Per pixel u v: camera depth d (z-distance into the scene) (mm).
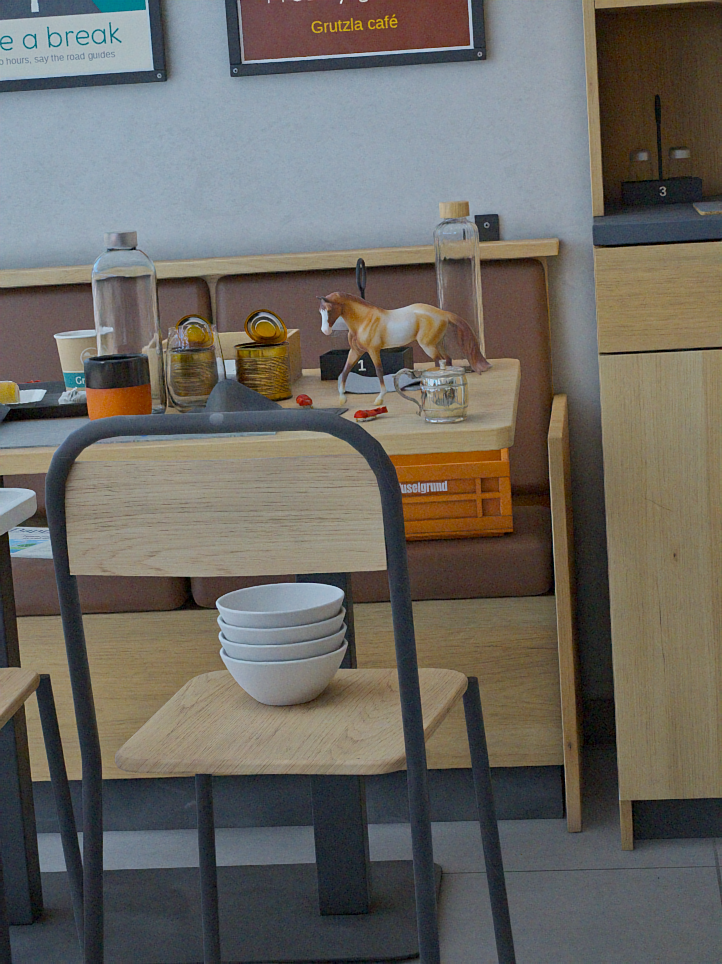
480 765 2724
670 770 3334
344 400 2980
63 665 3549
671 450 3249
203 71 3801
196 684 2731
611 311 3223
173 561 2322
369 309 2950
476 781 2732
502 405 2894
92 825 2438
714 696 3307
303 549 2292
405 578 2291
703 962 2944
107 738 3563
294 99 3793
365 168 3801
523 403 3764
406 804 3573
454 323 2977
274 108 3799
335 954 3024
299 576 3082
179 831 3611
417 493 3500
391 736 2458
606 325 3227
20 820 3179
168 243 3859
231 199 3835
